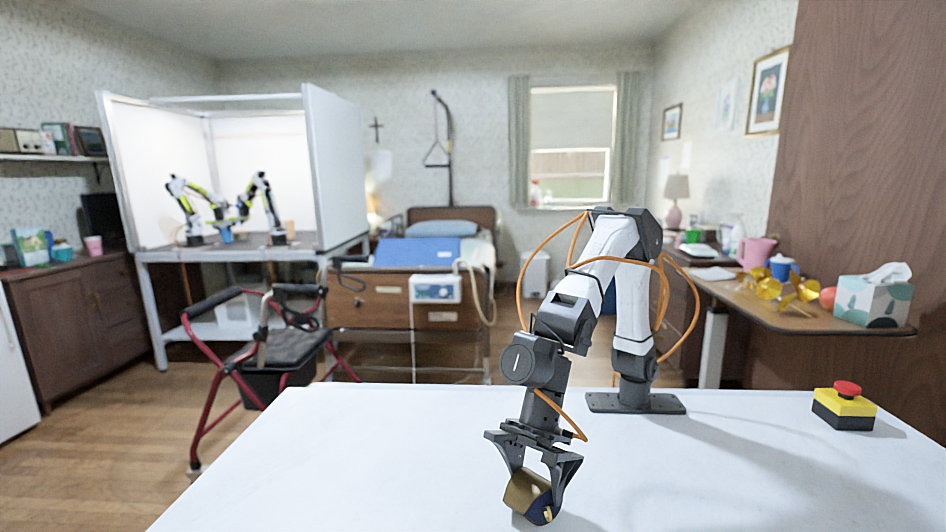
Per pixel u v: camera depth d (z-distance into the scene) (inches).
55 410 91.41
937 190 48.24
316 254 98.10
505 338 125.13
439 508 25.04
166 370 108.63
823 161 62.68
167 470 71.99
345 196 111.02
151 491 67.26
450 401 36.63
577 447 30.24
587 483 26.77
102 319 99.06
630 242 27.29
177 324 121.96
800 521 23.59
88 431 83.57
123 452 76.95
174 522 24.44
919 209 50.15
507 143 163.17
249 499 26.05
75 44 110.36
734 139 99.07
